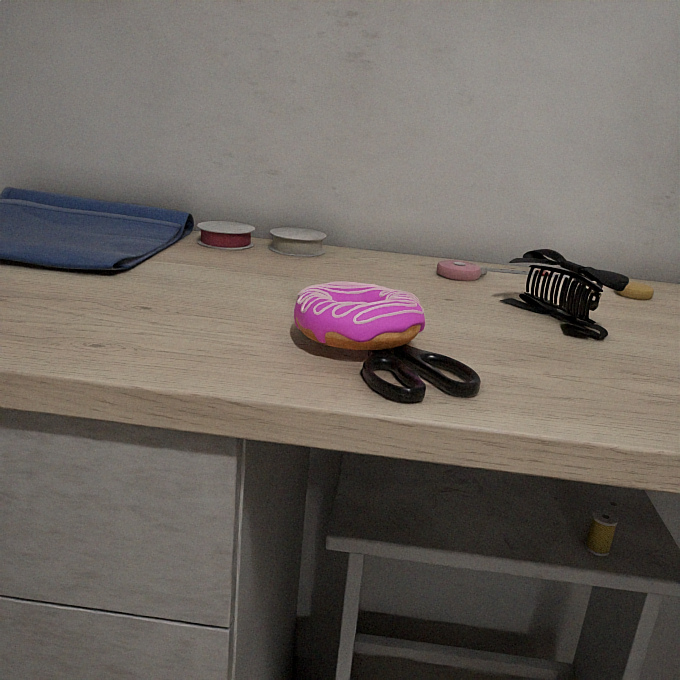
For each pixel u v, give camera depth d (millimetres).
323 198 889
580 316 635
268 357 507
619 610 819
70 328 527
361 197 884
